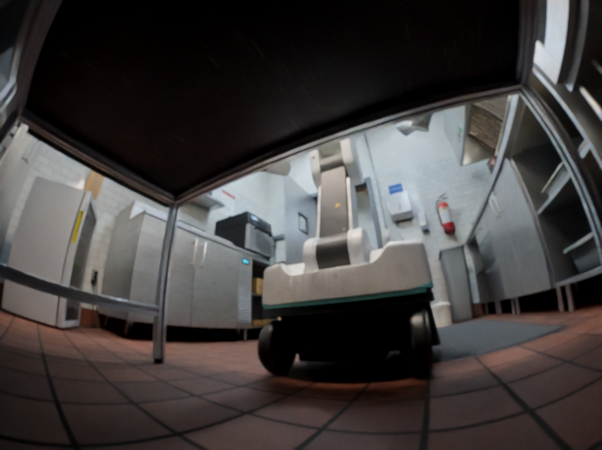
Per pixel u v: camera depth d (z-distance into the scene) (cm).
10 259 63.9
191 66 43.6
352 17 35.5
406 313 56.9
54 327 76.6
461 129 186.8
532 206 81.0
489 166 127.4
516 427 12.9
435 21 33.4
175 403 33.6
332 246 72.7
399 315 69.2
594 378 10.0
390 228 302.2
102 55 33.9
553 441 6.6
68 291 46.8
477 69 42.1
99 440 13.0
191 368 68.3
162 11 29.7
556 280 64.5
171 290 149.6
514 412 16.3
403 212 288.2
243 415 32.7
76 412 16.4
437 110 52.8
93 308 135.8
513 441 10.8
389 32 37.9
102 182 171.0
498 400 21.8
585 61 22.6
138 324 179.0
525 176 85.9
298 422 30.4
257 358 103.5
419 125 80.6
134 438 17.0
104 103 46.5
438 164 295.9
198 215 284.3
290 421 30.9
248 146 71.0
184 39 37.0
